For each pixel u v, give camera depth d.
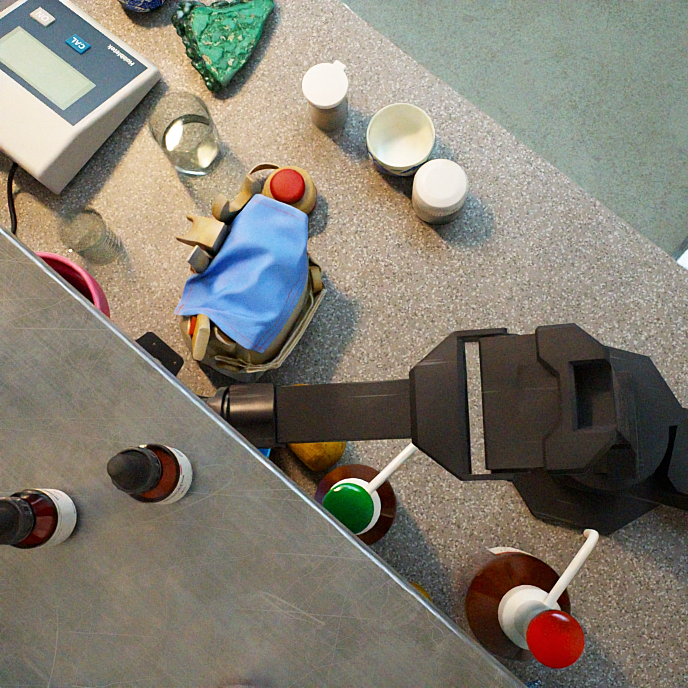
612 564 0.946
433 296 1.003
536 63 2.007
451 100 1.040
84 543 0.470
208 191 1.036
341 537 0.464
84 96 1.000
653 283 0.993
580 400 0.567
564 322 0.991
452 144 1.031
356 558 0.462
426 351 0.993
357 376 0.992
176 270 1.022
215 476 0.472
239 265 0.907
